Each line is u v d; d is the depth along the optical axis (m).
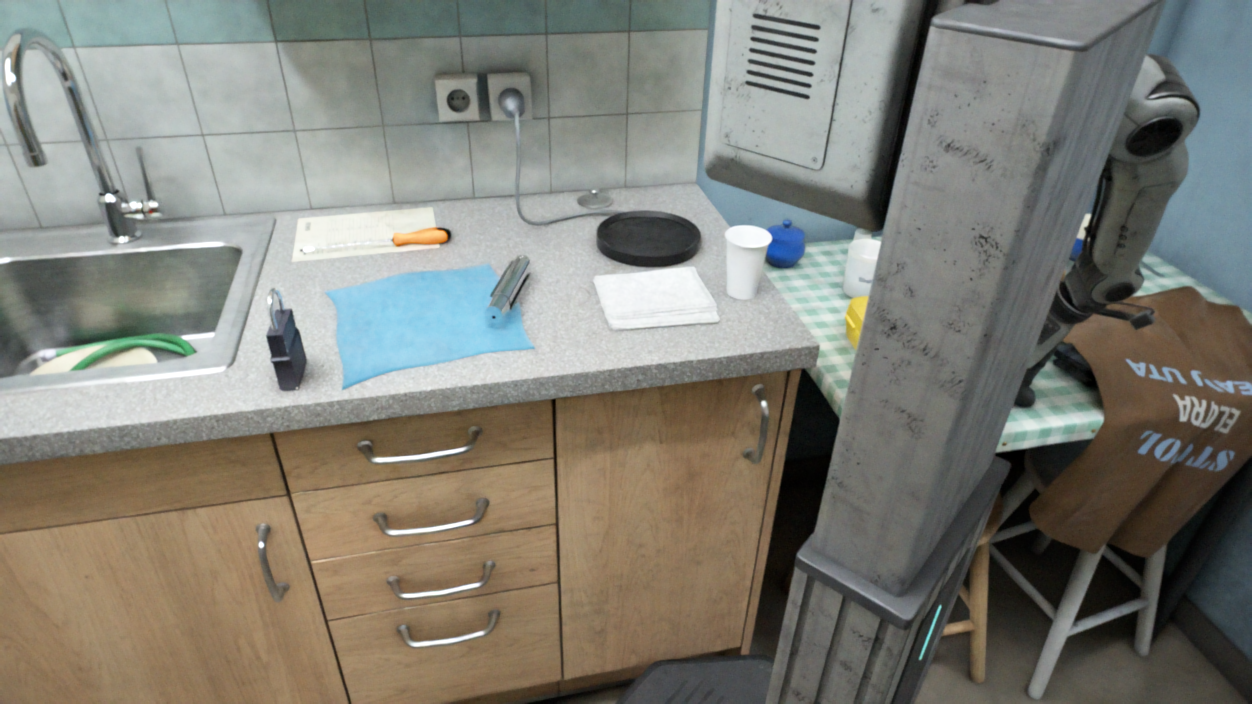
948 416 0.587
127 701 1.285
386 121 1.418
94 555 1.110
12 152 1.312
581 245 1.380
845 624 0.732
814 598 0.745
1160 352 1.357
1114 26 0.475
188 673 1.281
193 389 1.021
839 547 0.715
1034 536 2.051
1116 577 1.946
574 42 1.415
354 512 1.171
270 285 1.243
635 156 1.560
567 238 1.401
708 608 1.494
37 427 0.953
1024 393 1.257
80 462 1.023
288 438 1.074
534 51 1.408
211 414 0.981
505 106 1.351
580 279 1.281
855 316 1.377
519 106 1.348
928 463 0.615
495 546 1.276
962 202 0.514
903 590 0.693
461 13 1.347
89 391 1.013
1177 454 1.314
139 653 1.232
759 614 1.833
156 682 1.276
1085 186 0.620
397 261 1.317
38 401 0.994
